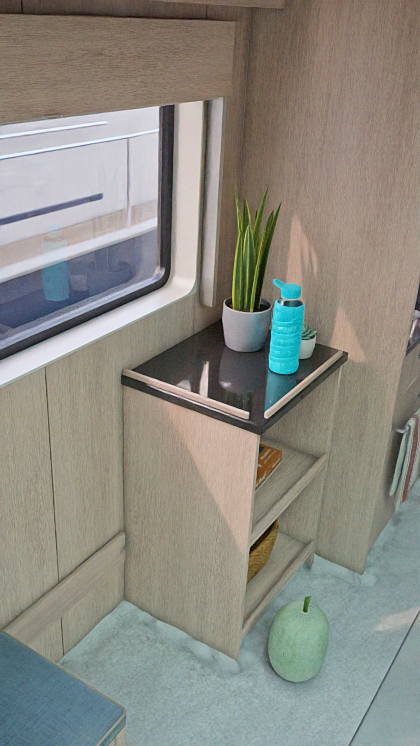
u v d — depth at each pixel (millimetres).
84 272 4359
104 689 2091
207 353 2157
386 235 2061
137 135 4395
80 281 4353
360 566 2557
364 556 2531
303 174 2132
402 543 2740
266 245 2095
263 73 2085
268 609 2396
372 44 1893
